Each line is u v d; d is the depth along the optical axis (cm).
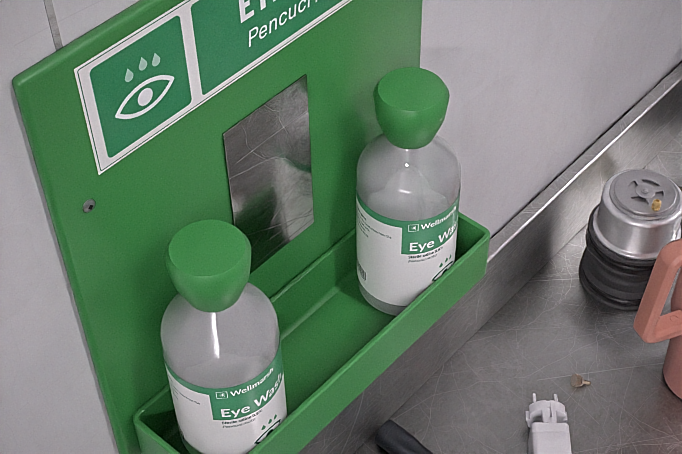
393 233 77.5
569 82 104.5
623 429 104.2
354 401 97.3
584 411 105.6
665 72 123.2
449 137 91.4
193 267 63.0
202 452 73.4
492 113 95.3
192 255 63.5
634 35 111.1
